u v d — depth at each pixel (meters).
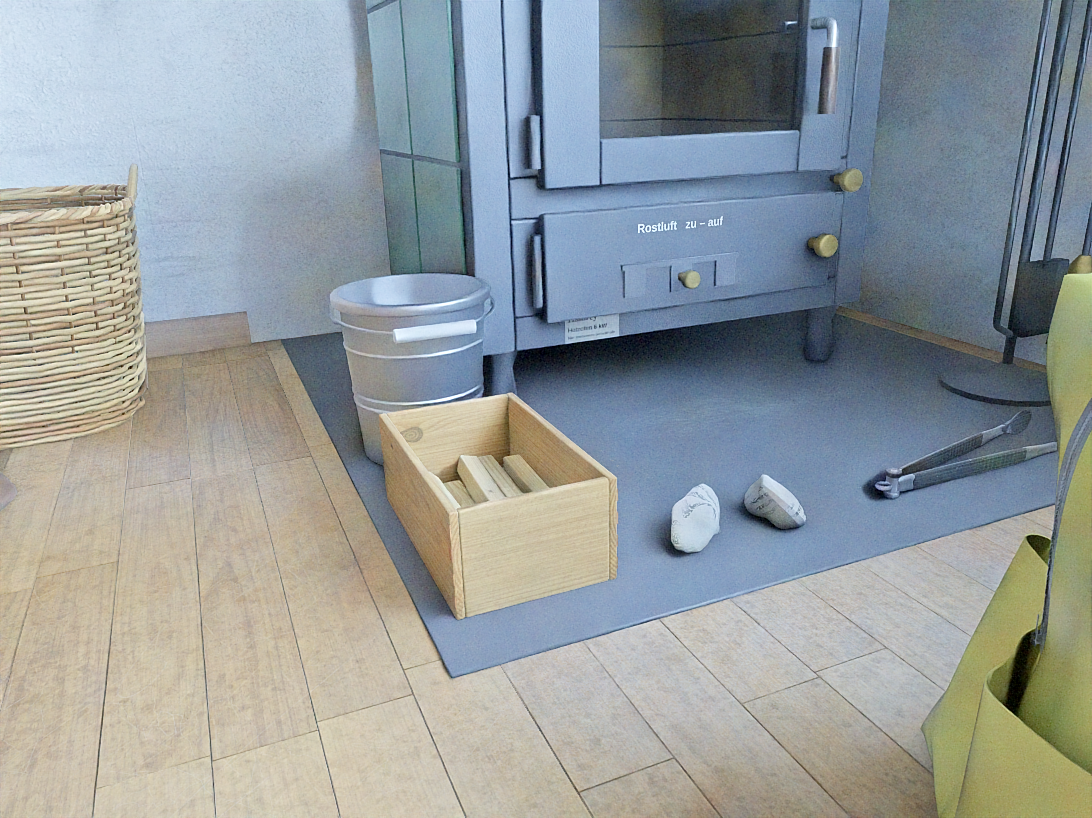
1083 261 1.134
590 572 0.736
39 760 0.565
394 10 1.163
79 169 1.360
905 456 0.984
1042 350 1.302
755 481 0.931
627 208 1.071
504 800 0.522
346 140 1.508
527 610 0.708
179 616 0.721
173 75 1.372
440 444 0.909
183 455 1.055
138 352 1.190
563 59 0.971
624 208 1.070
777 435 1.054
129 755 0.567
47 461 1.049
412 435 0.893
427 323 0.917
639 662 0.646
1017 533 0.816
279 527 0.868
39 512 0.915
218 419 1.174
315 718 0.599
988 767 0.359
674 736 0.570
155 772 0.552
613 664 0.644
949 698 0.499
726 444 1.032
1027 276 1.103
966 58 1.344
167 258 1.451
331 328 1.601
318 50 1.446
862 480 0.927
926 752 0.550
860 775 0.534
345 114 1.494
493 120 0.989
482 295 0.954
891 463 0.967
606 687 0.620
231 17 1.380
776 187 1.174
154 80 1.364
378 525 0.858
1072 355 0.393
